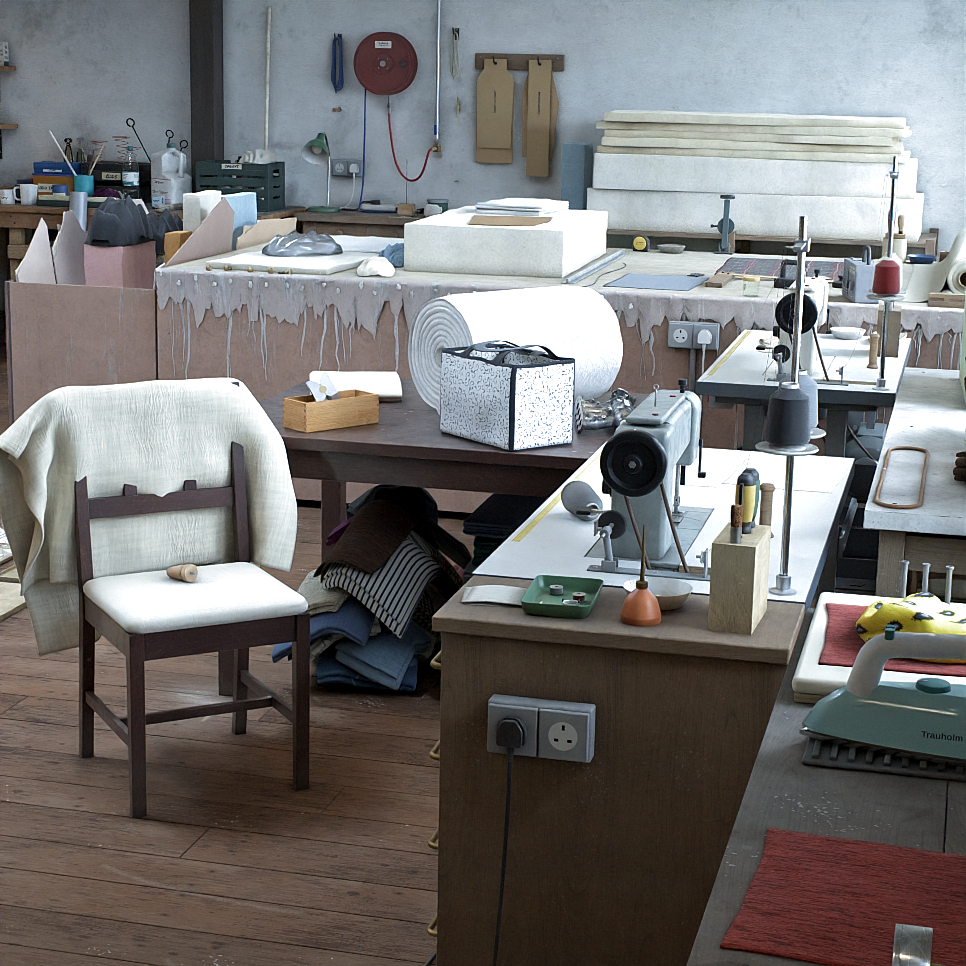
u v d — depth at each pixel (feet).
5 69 35.202
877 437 18.773
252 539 15.634
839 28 31.794
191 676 17.450
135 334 24.148
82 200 33.083
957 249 23.398
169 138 34.328
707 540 12.287
